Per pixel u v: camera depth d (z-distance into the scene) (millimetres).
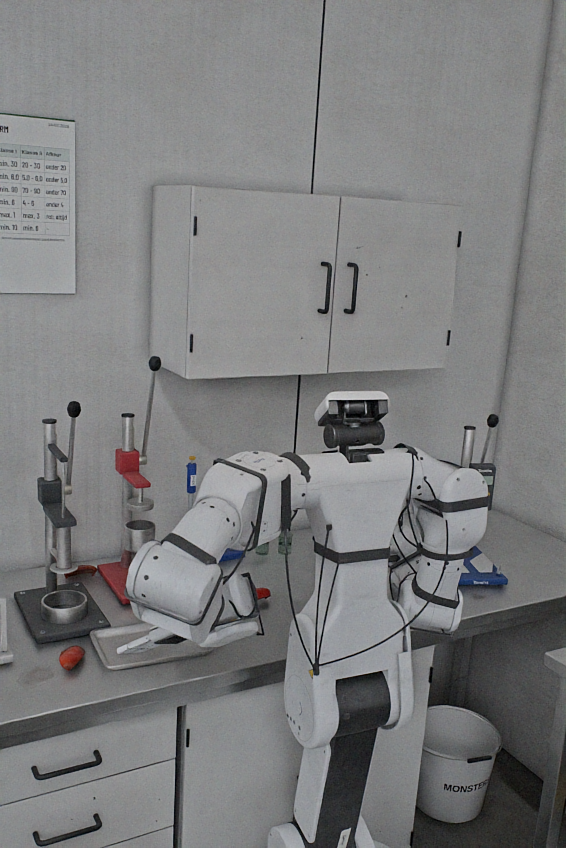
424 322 2312
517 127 2644
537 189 2697
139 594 1241
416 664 2158
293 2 2191
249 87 2193
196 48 2102
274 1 2166
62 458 1841
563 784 2002
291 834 1765
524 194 2727
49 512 1914
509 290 2802
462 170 2586
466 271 2694
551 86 2616
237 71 2167
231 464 1409
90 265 2114
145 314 2216
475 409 2865
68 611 1896
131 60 2034
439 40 2429
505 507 2931
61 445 2198
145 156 2110
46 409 2154
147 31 2035
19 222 2000
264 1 2154
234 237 1979
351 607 1568
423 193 2539
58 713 1619
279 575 2283
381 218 2160
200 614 1219
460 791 2588
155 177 2136
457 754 2827
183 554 1252
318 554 1618
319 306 2138
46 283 2067
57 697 1657
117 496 2312
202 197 1916
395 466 1574
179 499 2407
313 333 2150
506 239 2739
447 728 2823
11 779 1685
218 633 1556
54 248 2055
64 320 2118
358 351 2231
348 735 1625
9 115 1930
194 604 1204
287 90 2246
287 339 2118
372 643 1600
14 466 2152
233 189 1947
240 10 2130
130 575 1230
